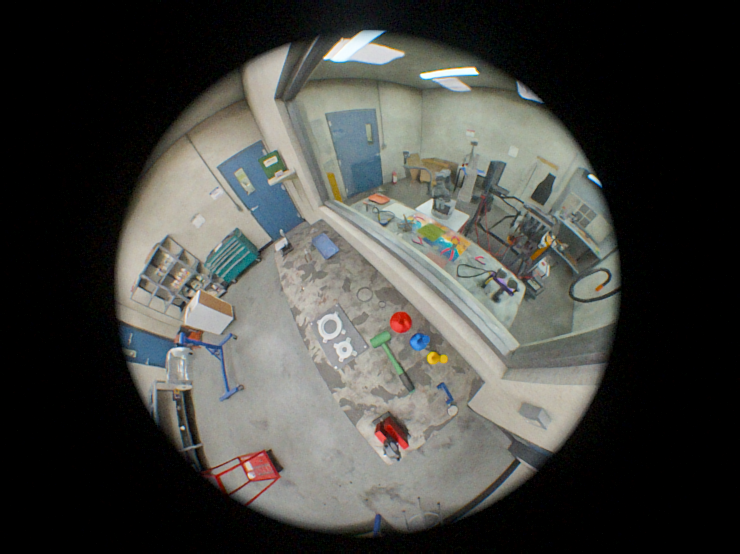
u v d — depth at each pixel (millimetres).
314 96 1040
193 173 787
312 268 946
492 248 1845
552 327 942
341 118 1630
